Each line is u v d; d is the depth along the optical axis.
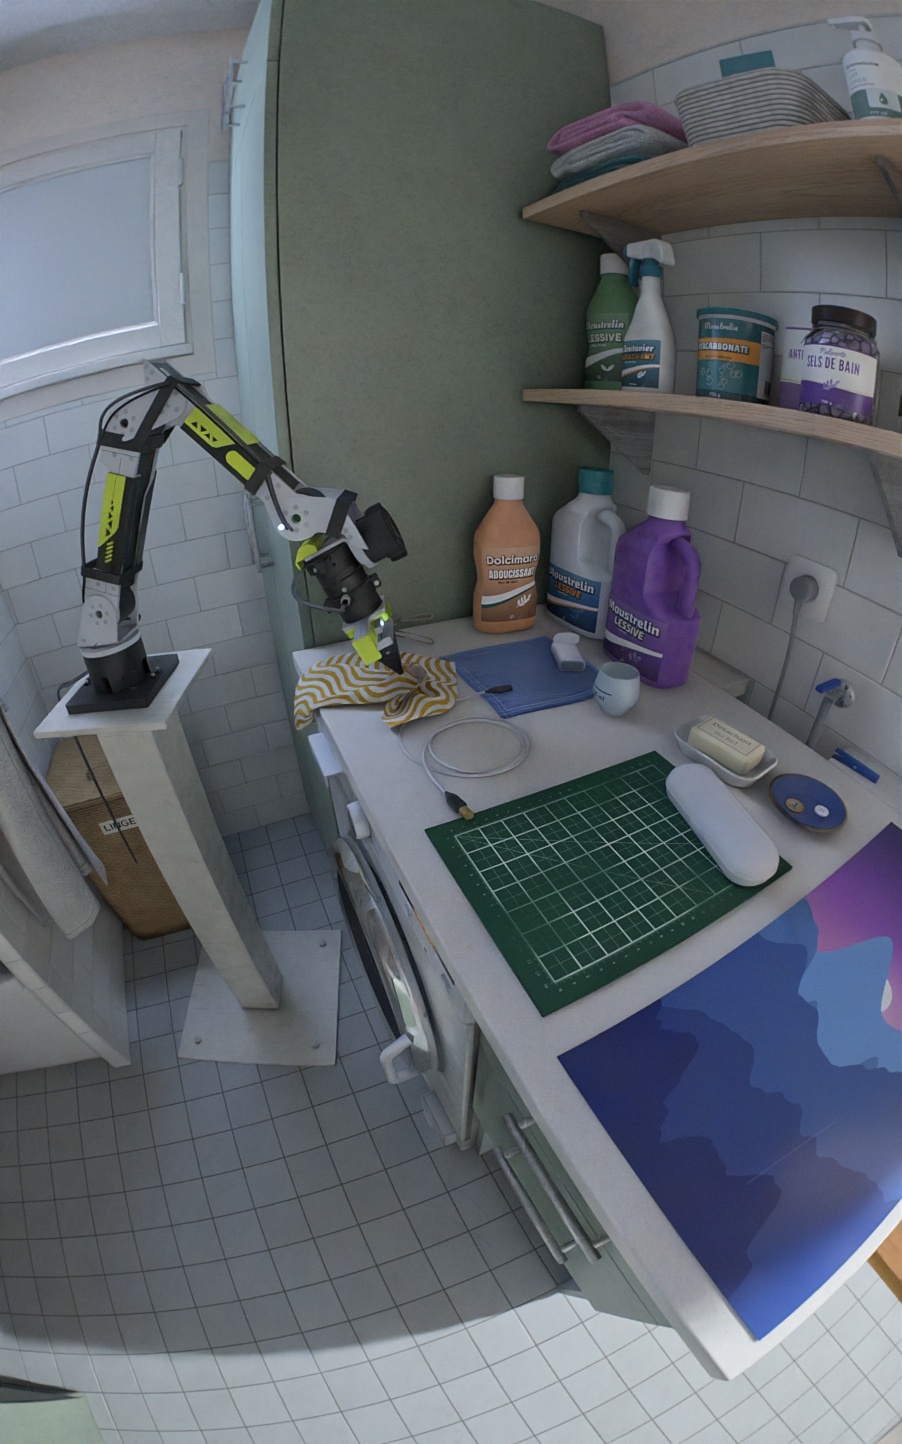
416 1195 0.853
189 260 0.836
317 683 0.763
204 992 1.242
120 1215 0.728
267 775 1.697
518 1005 0.366
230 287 0.916
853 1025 0.309
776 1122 0.262
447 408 0.753
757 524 0.678
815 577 0.607
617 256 0.601
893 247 0.300
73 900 0.841
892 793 0.534
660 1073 0.309
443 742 0.646
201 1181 0.838
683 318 0.638
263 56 0.313
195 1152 0.894
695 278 0.580
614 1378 0.472
